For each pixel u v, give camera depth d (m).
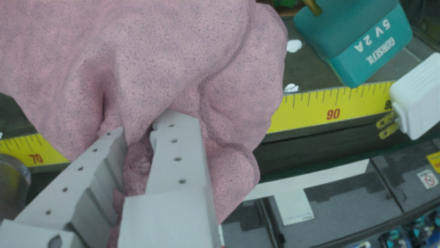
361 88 0.175
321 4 0.124
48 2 0.103
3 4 0.089
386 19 0.104
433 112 0.167
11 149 0.159
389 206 1.236
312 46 0.130
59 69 0.106
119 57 0.088
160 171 0.079
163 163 0.082
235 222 1.323
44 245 0.052
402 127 0.179
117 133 0.102
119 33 0.085
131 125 0.094
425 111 0.164
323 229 1.200
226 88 0.129
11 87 0.098
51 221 0.066
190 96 0.117
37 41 0.103
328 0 0.121
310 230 1.205
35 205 0.071
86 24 0.108
